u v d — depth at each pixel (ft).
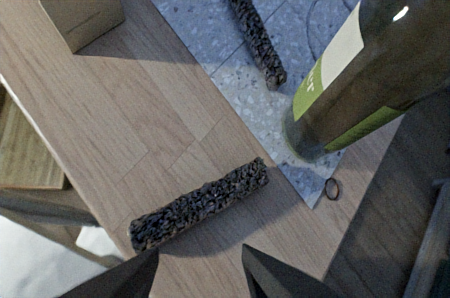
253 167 0.660
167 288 0.605
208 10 0.853
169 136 0.707
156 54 0.765
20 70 0.652
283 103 0.829
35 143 3.208
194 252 0.642
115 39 0.744
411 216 4.457
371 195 4.360
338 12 1.018
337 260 3.876
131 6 0.787
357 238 4.066
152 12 0.801
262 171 0.660
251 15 0.791
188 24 0.817
